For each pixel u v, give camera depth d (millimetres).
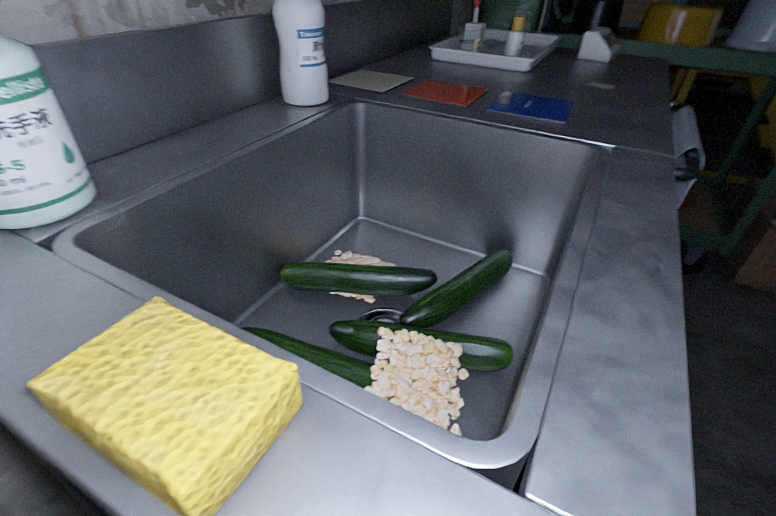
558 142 469
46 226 299
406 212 627
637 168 405
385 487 159
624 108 565
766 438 1094
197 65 449
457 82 657
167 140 435
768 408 1168
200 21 445
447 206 586
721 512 945
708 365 1287
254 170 435
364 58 730
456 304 482
